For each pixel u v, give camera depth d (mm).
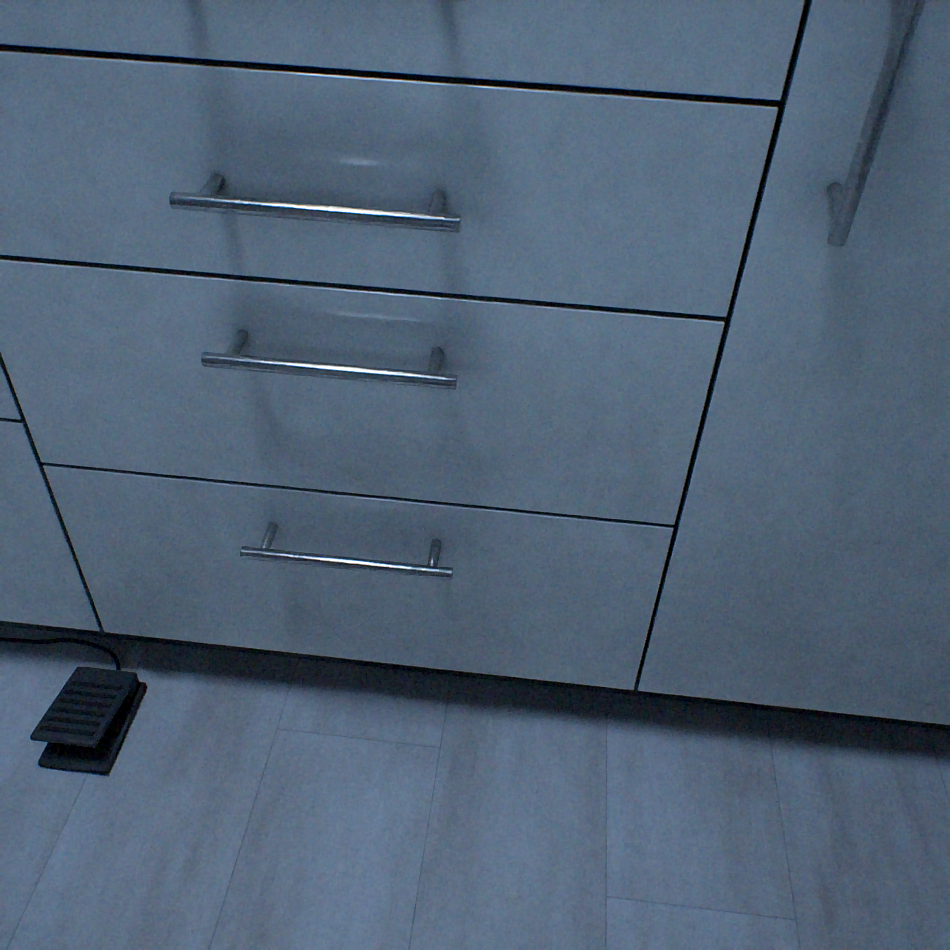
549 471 817
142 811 1004
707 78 585
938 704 973
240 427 822
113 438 848
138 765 1044
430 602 953
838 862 987
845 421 747
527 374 750
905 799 1044
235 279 722
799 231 645
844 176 616
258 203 630
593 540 868
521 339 729
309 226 683
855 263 656
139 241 707
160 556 951
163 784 1028
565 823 1009
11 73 631
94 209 693
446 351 744
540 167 635
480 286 701
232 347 732
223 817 1002
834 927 936
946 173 608
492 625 966
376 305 722
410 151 637
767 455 779
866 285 666
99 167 670
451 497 851
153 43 607
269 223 685
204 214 686
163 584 981
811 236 646
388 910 934
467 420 789
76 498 906
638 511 837
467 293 706
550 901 946
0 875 948
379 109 620
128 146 657
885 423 744
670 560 875
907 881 974
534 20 573
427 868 968
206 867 961
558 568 898
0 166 678
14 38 615
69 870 954
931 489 784
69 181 680
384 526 886
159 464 863
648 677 996
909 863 989
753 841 1001
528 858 979
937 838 1011
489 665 1013
